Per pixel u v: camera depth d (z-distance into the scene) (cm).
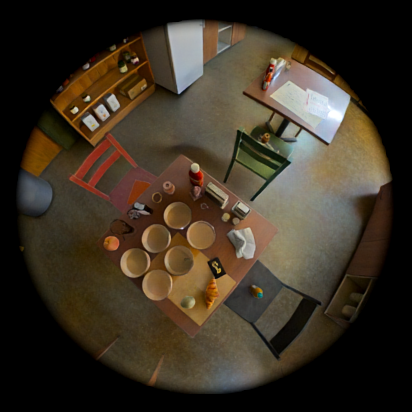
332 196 175.8
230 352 139.0
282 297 151.1
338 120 112.7
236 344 140.9
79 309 147.5
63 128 169.4
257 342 141.0
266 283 113.1
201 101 208.3
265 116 202.3
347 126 201.1
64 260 159.5
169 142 192.8
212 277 86.4
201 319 81.2
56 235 166.1
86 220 170.3
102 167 110.1
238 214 90.0
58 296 149.8
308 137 194.9
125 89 184.4
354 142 194.6
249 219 94.2
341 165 185.6
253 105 206.8
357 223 168.0
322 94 119.3
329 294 150.4
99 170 108.8
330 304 138.7
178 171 101.7
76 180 95.8
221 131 196.3
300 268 157.5
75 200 175.9
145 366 134.8
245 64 228.5
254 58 233.1
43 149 168.1
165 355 138.3
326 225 167.8
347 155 189.3
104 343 139.6
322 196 175.8
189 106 206.3
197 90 213.5
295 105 115.2
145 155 188.8
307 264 158.3
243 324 145.5
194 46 167.4
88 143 194.4
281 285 112.6
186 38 150.3
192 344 141.2
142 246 90.7
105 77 164.0
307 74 125.5
